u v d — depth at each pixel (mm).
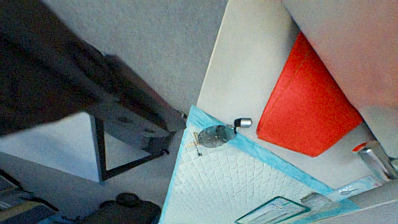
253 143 204
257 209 385
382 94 79
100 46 547
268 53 121
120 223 1281
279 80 130
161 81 642
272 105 149
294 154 223
